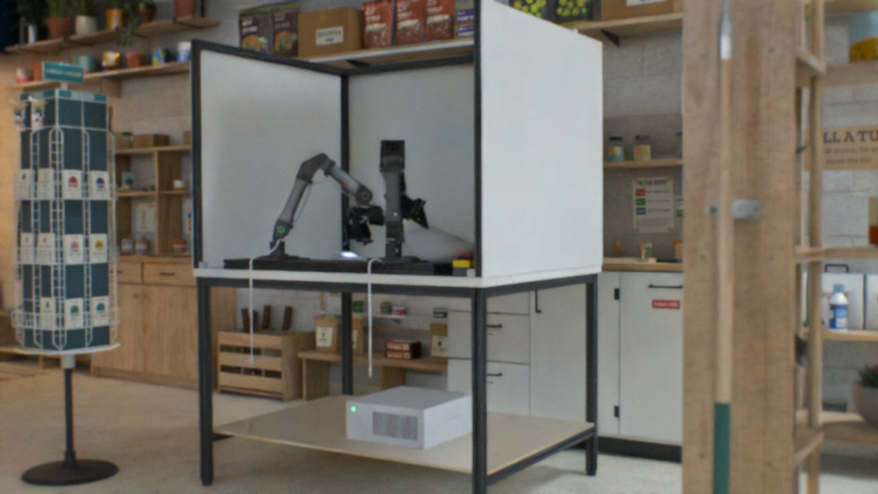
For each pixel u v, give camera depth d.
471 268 3.381
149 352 6.486
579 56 3.935
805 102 4.522
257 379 5.994
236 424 4.155
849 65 1.788
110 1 6.821
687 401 1.698
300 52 5.818
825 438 1.830
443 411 3.799
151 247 6.943
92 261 4.098
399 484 4.055
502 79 3.385
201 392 4.030
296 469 4.305
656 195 4.922
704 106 1.667
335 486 4.028
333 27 5.682
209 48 4.040
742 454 1.649
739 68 1.633
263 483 4.076
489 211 3.317
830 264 4.215
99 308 4.171
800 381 2.015
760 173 1.620
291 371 5.937
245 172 4.274
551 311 4.629
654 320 4.355
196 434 5.011
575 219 3.918
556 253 3.770
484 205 3.287
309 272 3.690
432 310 5.640
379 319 5.846
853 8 4.329
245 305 6.466
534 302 4.676
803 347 1.791
